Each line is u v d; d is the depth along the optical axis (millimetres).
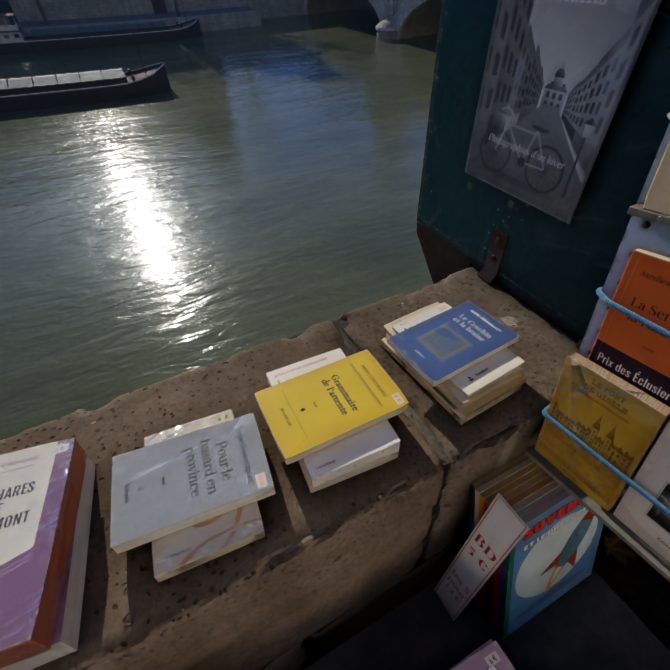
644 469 488
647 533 512
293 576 536
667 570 493
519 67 641
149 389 681
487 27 687
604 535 1344
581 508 674
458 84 775
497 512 613
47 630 405
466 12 712
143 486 518
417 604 790
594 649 740
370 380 604
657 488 482
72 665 431
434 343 647
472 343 645
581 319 712
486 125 729
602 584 809
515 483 652
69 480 496
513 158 702
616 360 495
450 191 888
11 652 386
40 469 500
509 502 631
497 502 609
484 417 622
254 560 489
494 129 717
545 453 614
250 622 562
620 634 755
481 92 737
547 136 637
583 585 808
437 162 893
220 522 503
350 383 601
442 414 628
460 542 871
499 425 617
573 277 698
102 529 521
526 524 571
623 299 466
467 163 819
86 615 458
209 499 503
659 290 432
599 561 1299
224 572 481
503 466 673
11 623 391
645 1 486
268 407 575
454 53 761
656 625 1185
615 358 495
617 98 555
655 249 434
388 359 713
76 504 499
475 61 727
